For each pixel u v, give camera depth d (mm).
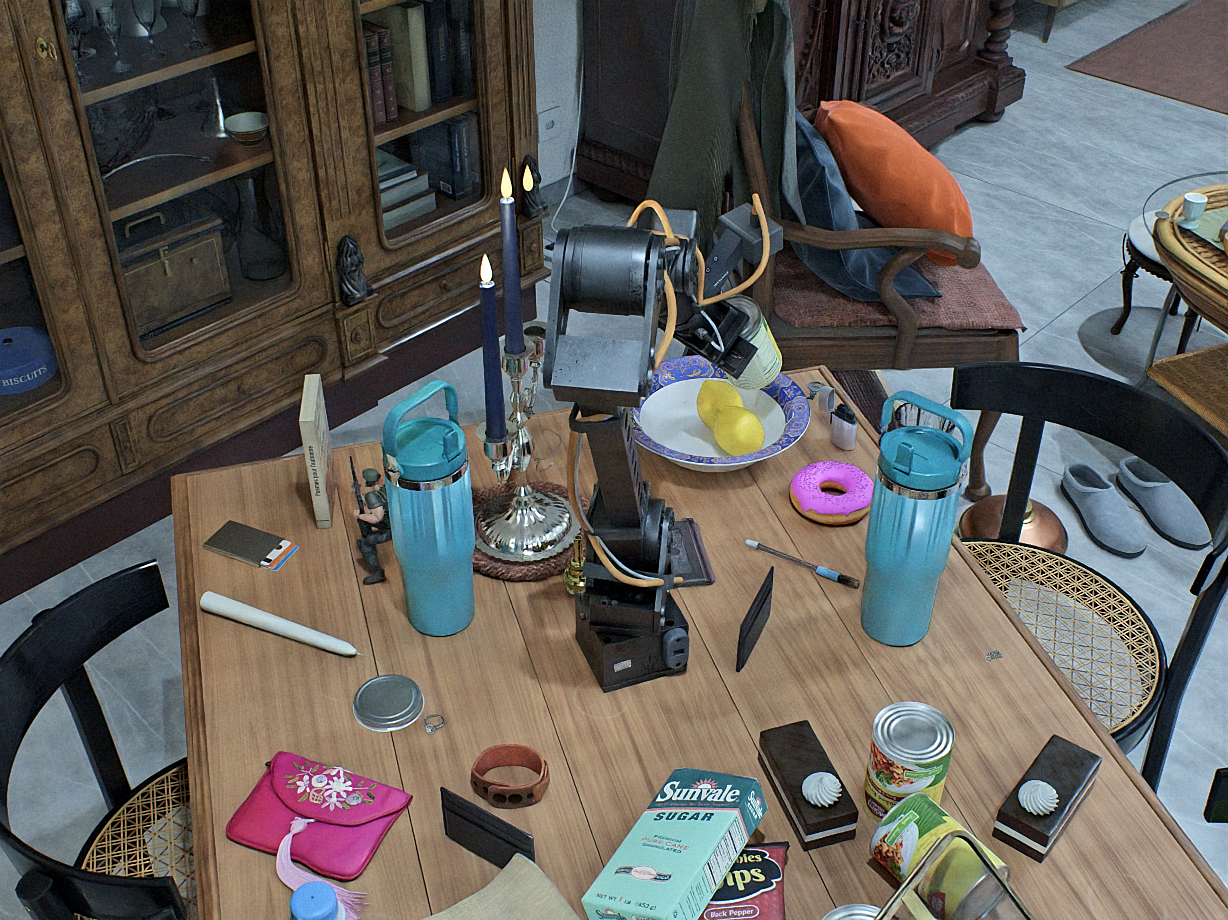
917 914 1079
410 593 1470
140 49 2558
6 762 1438
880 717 1266
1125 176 4203
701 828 1186
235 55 2570
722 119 2313
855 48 3801
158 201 2580
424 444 1382
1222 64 4987
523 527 1594
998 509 2743
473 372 3312
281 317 2867
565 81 3874
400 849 1269
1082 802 1307
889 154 2565
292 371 2958
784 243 2891
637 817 1298
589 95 3895
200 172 2650
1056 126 4517
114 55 2534
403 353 3211
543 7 3689
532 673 1452
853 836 1273
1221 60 5020
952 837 1145
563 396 1078
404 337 3167
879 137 2582
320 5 2598
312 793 1299
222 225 2742
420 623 1490
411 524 1393
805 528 1645
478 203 3184
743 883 1186
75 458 2637
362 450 1778
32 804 2252
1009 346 2651
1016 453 2011
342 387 3089
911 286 2622
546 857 1261
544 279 3673
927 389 3244
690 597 1547
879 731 1252
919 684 1436
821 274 2631
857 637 1494
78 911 1286
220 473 1739
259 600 1546
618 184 3926
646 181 3843
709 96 2320
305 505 1685
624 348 1066
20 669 1478
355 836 1264
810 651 1477
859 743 1371
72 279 2466
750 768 1345
